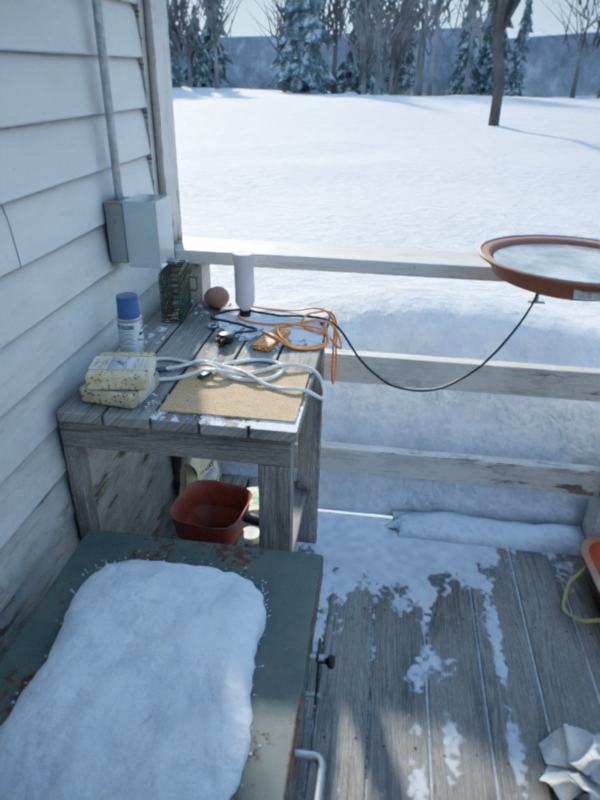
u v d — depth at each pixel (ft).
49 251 3.634
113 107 4.308
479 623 5.638
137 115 4.808
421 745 4.611
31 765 2.427
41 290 3.609
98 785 2.370
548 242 5.022
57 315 3.858
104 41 3.893
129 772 2.403
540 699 4.967
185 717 2.610
